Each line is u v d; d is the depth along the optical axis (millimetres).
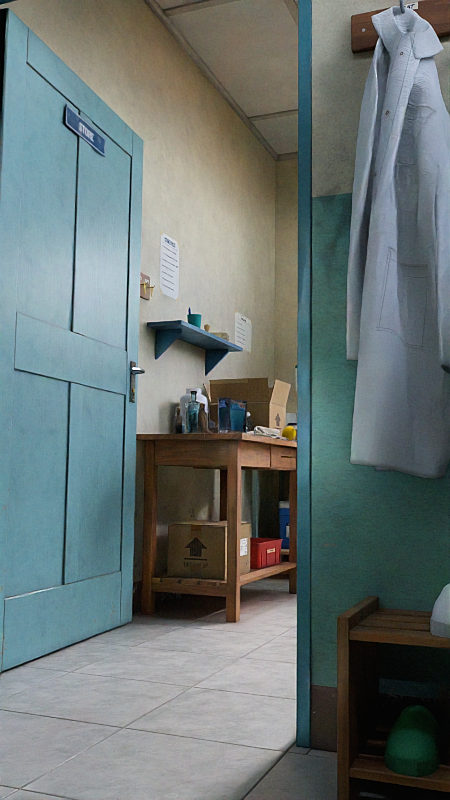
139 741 1769
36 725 1873
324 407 1807
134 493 3243
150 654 2640
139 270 3337
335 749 1718
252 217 5042
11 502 2424
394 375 1566
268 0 3737
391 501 1728
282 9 3808
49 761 1637
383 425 1543
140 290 3537
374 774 1397
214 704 2066
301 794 1484
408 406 1615
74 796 1460
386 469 1674
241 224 4846
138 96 3607
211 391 4090
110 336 3085
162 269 3789
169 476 3801
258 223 5150
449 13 1774
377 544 1730
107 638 2891
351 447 1605
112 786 1510
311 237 1863
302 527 1793
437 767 1414
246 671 2424
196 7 3780
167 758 1664
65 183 2779
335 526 1769
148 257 3657
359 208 1635
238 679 2327
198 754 1691
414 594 1690
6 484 2387
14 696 2116
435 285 1593
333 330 1818
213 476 4317
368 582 1729
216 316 4422
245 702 2089
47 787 1501
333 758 1679
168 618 3319
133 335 3267
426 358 1645
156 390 3696
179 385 3937
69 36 3074
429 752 1397
